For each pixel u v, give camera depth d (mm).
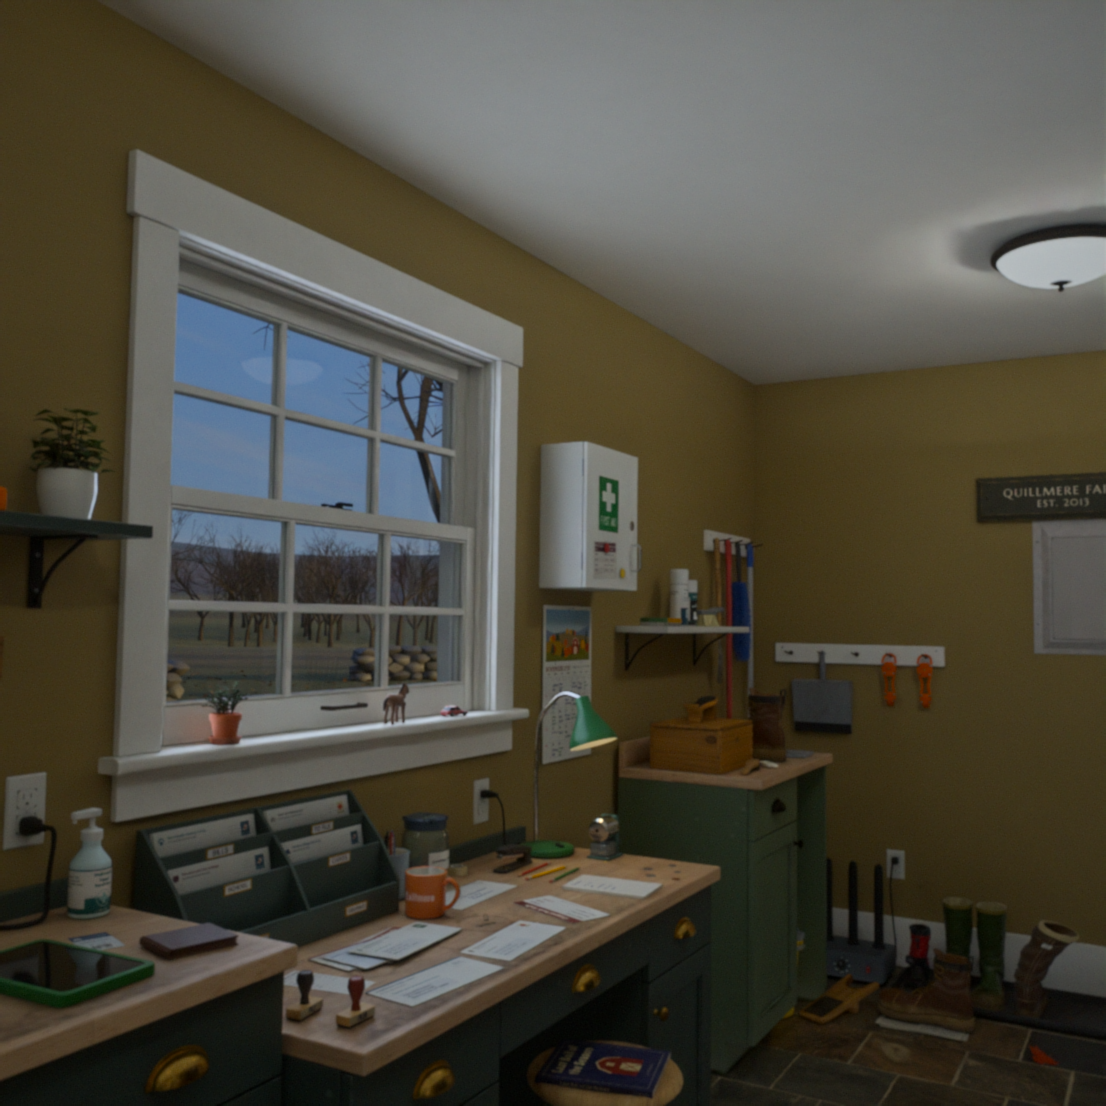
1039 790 4186
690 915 2629
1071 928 4102
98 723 1859
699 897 2681
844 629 4596
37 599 1750
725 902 3333
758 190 2676
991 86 2145
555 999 2053
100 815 1731
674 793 3438
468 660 2920
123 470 1914
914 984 4010
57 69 1816
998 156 2464
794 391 4769
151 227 1955
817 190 2672
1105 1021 3789
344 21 1943
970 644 4343
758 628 4784
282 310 2388
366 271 2473
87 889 1693
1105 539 4110
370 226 2525
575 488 3125
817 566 4670
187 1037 1430
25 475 1750
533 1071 2231
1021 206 2756
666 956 2501
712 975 3339
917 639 4446
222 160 2131
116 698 1885
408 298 2608
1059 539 4190
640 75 2121
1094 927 4064
